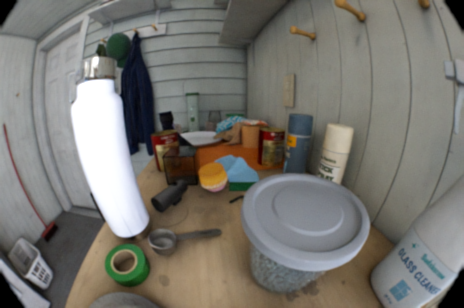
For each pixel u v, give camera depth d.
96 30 0.580
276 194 0.133
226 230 0.214
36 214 0.501
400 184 0.127
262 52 0.642
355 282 0.087
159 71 0.838
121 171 0.148
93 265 0.102
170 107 0.930
